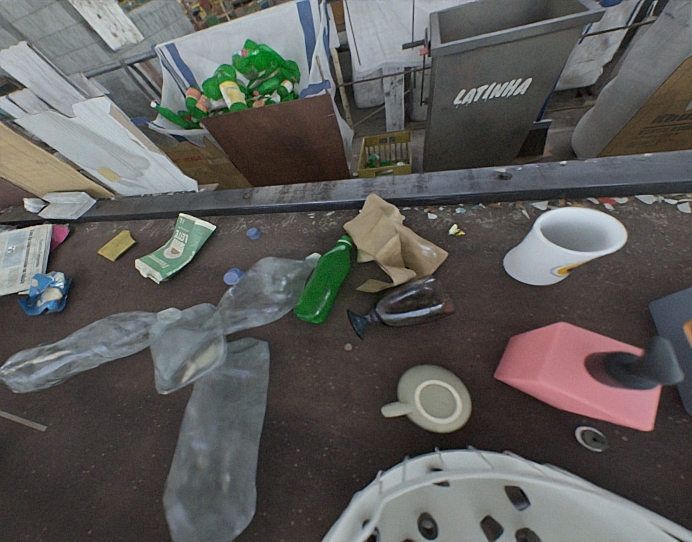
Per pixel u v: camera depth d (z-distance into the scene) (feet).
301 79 4.820
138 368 1.506
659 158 1.327
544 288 1.204
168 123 5.018
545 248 0.967
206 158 5.009
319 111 3.715
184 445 1.199
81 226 2.690
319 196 1.832
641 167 1.322
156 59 12.458
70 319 1.899
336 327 1.348
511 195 1.471
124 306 1.836
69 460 1.293
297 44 4.360
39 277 1.965
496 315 1.188
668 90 2.916
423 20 3.862
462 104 3.543
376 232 1.378
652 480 0.801
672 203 1.281
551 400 0.863
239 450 1.131
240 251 1.866
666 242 1.188
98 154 2.141
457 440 0.970
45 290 2.024
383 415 1.074
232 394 1.281
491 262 1.343
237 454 1.124
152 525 1.053
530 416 0.958
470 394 1.041
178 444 1.208
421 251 1.357
